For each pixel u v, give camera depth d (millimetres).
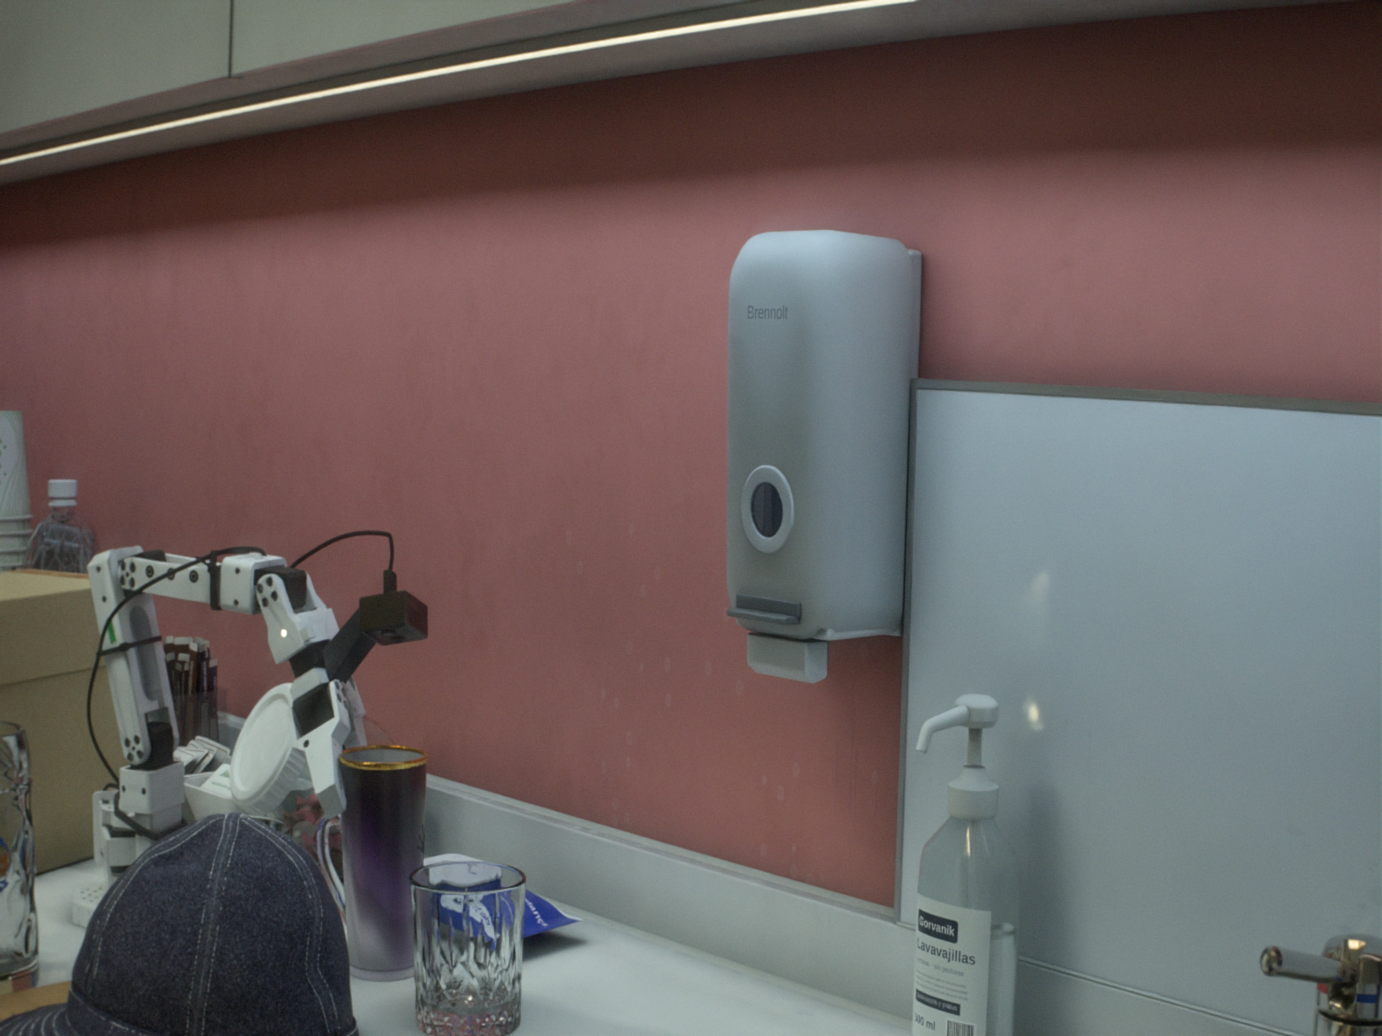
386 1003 1325
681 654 1492
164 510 2068
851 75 1329
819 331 1226
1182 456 1149
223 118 1748
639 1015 1331
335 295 1798
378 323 1750
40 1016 1197
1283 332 1111
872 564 1279
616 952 1475
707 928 1468
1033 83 1222
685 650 1489
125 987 1131
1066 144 1208
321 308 1817
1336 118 1075
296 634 1381
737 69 1406
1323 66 1077
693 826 1497
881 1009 1349
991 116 1247
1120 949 1206
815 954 1390
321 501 1837
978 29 1234
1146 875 1189
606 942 1500
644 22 1244
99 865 1641
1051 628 1226
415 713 1749
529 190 1584
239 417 1939
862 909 1370
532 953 1461
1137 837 1192
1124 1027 1206
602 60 1414
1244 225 1123
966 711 1191
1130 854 1196
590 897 1563
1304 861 1110
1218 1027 1157
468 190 1642
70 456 2233
